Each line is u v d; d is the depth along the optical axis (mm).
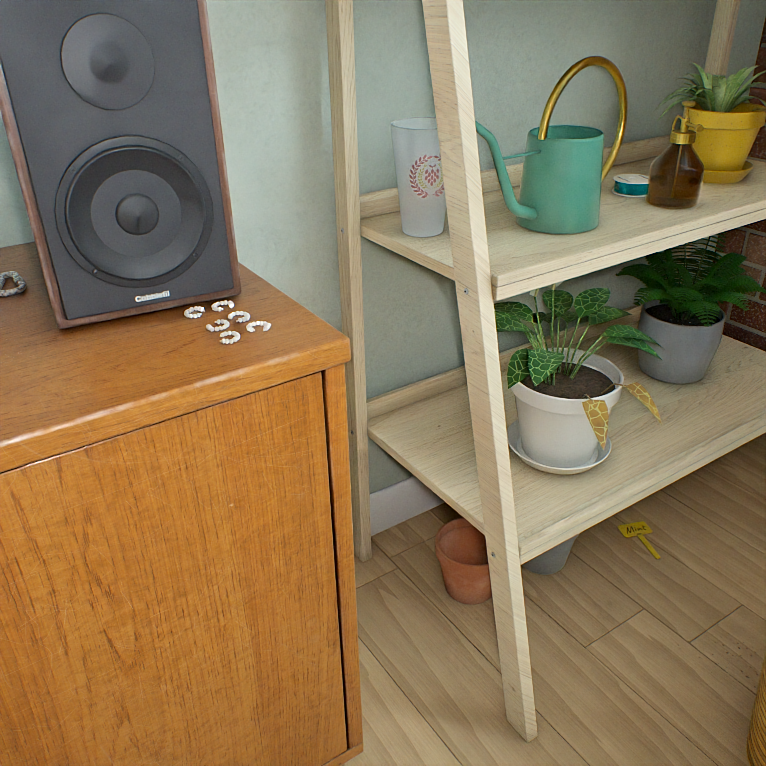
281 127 1019
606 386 1125
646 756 1049
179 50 572
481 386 909
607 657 1200
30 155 558
